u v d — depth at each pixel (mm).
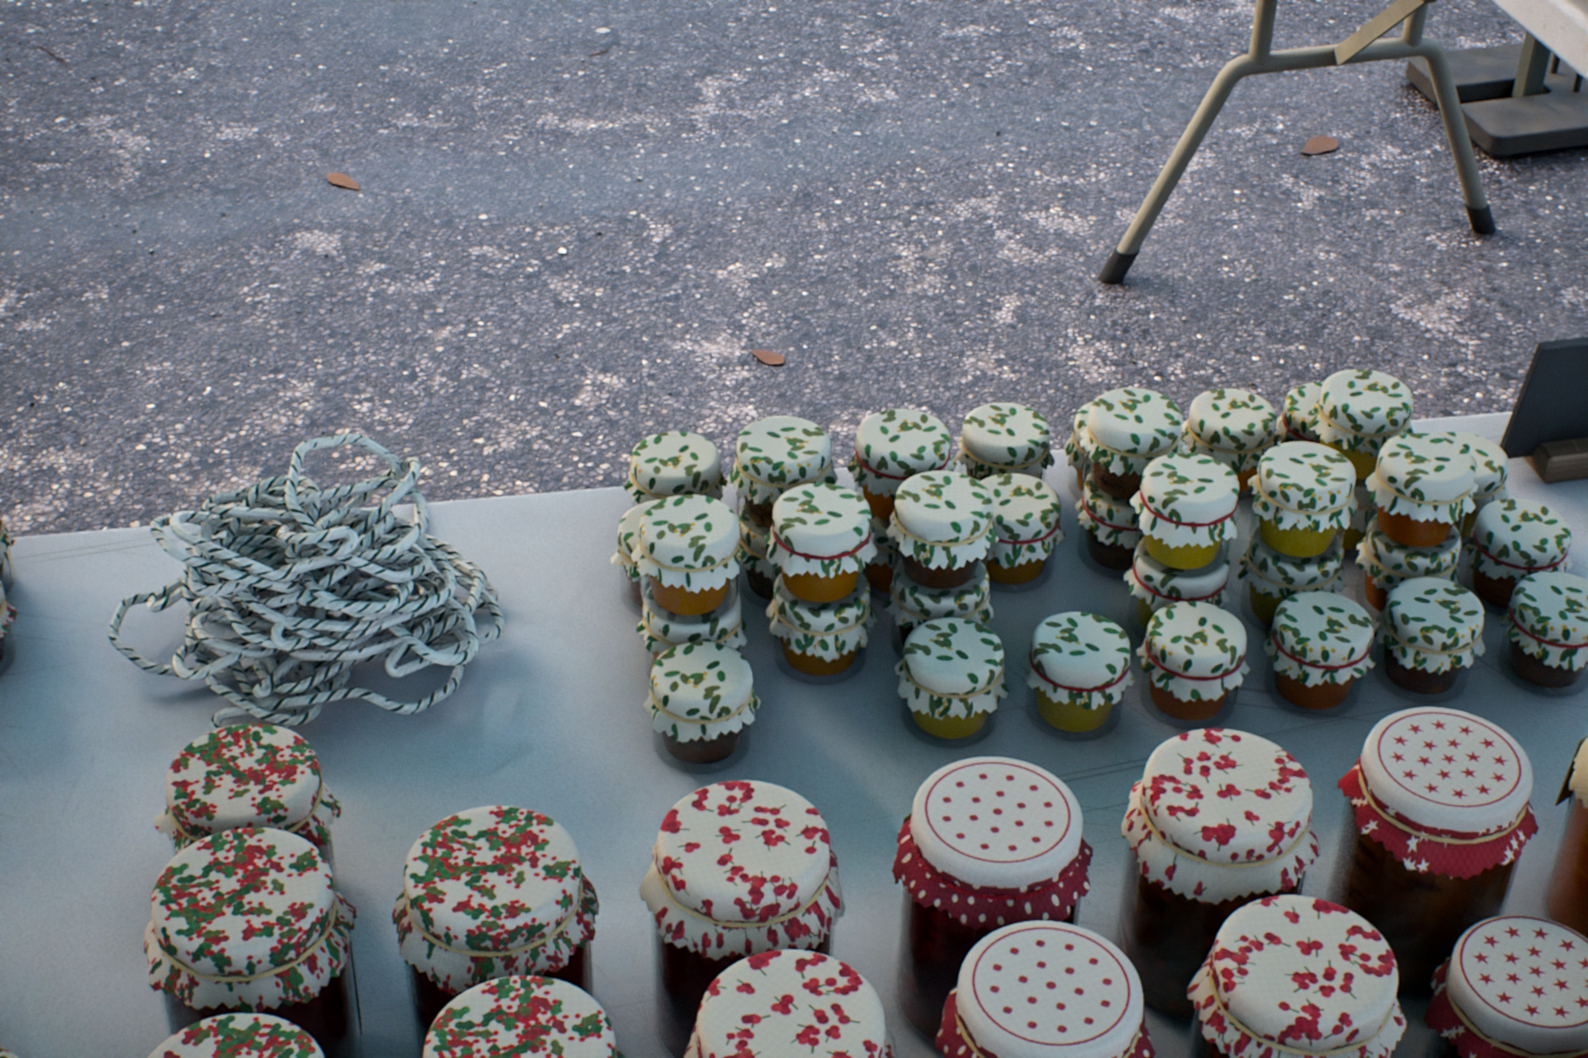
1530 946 935
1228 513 1163
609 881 1068
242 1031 854
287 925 895
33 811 1095
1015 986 880
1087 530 1254
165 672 1163
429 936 912
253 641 1114
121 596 1223
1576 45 1844
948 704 1126
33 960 1022
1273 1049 880
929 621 1149
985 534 1154
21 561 1244
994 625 1220
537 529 1277
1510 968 925
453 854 928
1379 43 2853
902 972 996
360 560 1118
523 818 945
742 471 1186
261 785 992
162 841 1082
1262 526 1196
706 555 1117
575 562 1255
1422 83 3357
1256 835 946
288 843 930
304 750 1009
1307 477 1173
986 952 893
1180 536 1162
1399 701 1180
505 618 1216
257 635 1114
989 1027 863
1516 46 3426
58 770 1118
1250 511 1305
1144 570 1189
